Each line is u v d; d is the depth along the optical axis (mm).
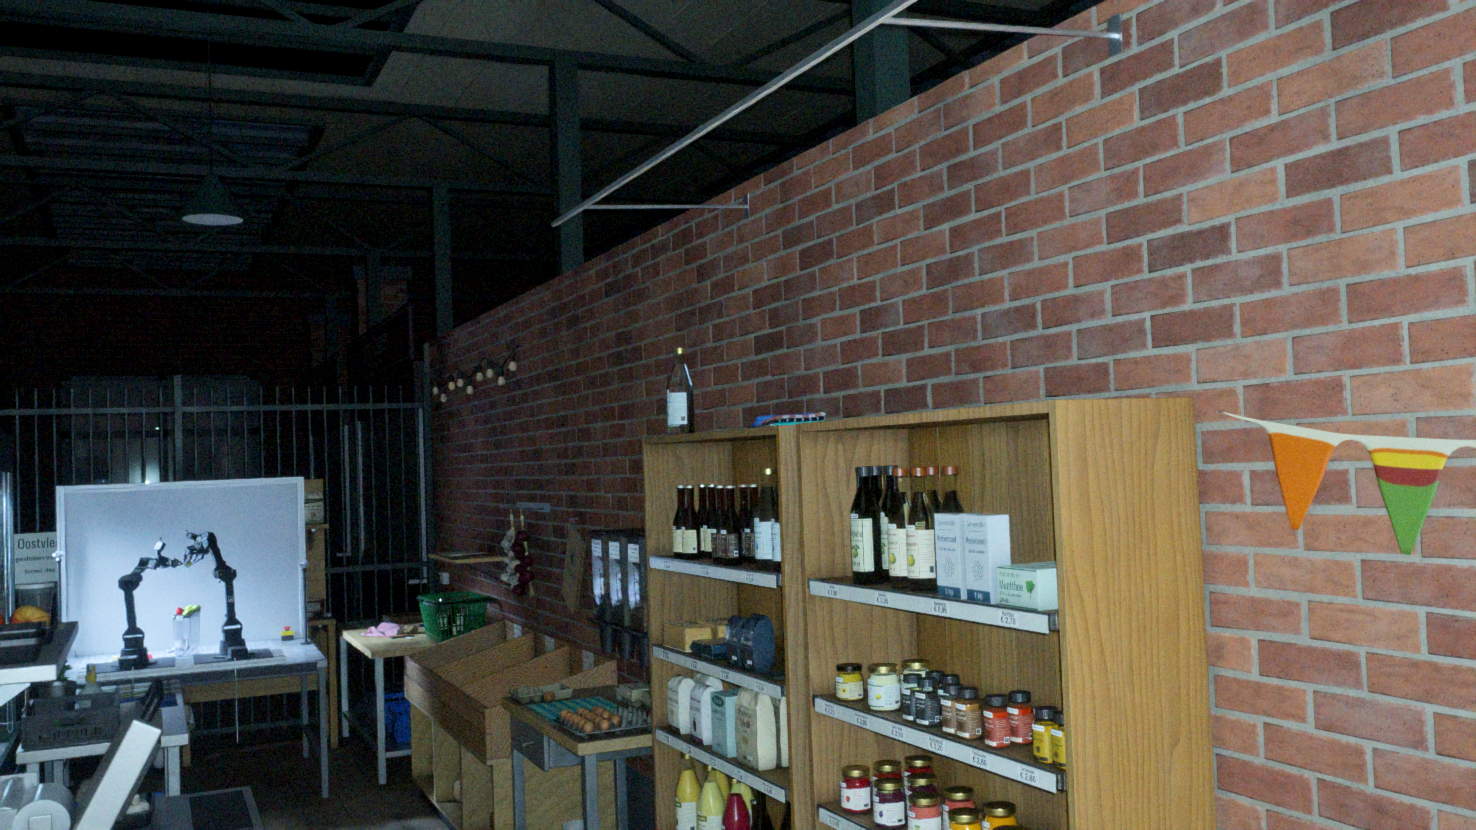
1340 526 2124
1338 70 2110
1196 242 2401
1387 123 2029
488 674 6343
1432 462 1957
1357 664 2099
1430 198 1965
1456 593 1936
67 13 5384
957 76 3092
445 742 6233
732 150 10617
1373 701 2072
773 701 3527
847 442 3198
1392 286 2026
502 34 7570
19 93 8342
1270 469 2256
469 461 7849
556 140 6251
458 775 6250
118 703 4650
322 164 10553
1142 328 2537
